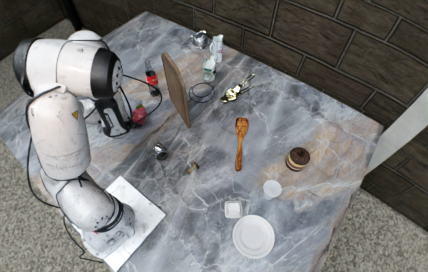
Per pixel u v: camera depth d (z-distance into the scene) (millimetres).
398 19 920
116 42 1494
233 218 904
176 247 851
